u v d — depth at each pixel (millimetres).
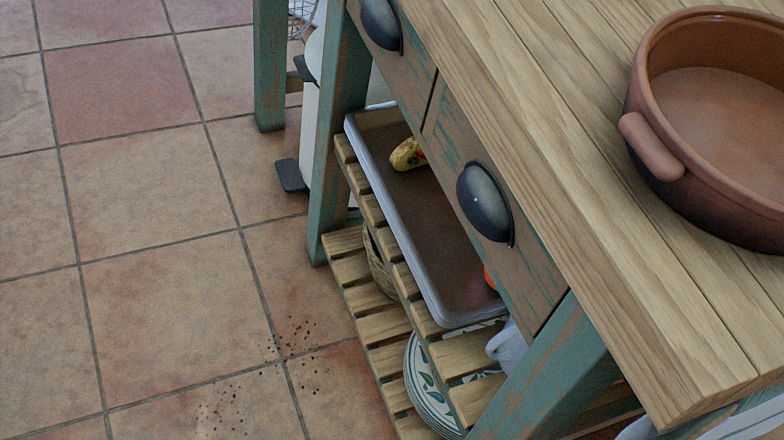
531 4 629
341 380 1349
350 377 1355
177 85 1741
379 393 1345
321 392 1329
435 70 731
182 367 1320
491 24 604
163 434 1243
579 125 545
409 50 781
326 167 1218
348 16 963
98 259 1429
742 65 594
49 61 1726
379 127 1135
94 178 1542
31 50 1740
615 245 480
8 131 1584
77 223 1470
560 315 607
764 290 477
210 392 1299
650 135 476
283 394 1316
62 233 1451
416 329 996
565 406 663
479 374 1198
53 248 1427
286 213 1561
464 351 942
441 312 915
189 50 1820
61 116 1631
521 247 646
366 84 1085
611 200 504
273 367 1344
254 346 1364
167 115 1679
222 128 1681
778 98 587
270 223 1540
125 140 1617
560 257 532
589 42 609
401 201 1051
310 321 1413
